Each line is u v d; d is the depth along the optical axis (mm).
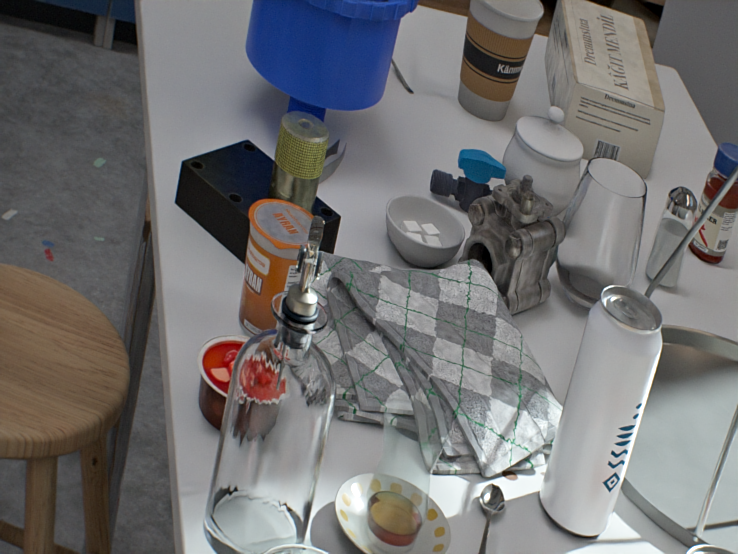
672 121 2268
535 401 1604
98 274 3105
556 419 1603
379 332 1631
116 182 3354
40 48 3654
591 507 1513
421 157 1974
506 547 1490
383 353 1611
